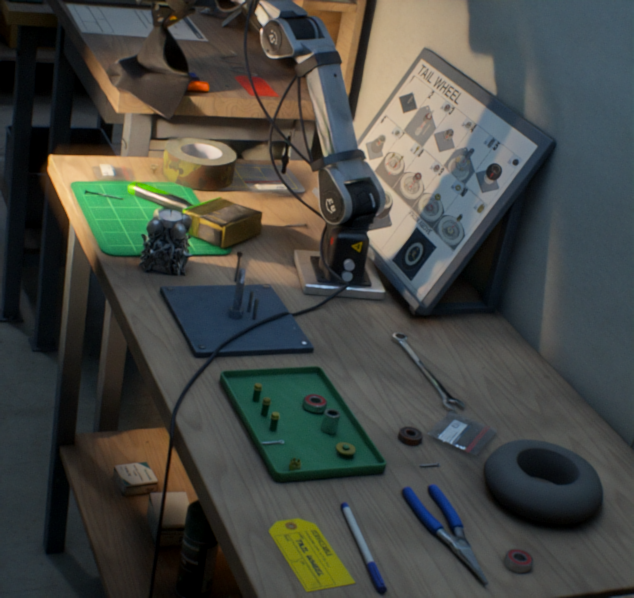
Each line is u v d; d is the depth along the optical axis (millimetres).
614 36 1747
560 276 1881
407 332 1925
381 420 1681
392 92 2269
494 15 2041
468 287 2112
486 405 1765
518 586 1411
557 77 1878
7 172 3784
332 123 1962
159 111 2356
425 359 1857
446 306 2003
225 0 3087
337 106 1971
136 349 1768
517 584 1414
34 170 3887
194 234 2091
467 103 2080
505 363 1888
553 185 1894
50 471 2592
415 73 2236
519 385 1834
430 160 2093
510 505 1523
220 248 2076
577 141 1834
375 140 2245
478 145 2011
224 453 1549
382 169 2191
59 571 2623
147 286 1917
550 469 1609
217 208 2115
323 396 1706
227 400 1661
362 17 2442
